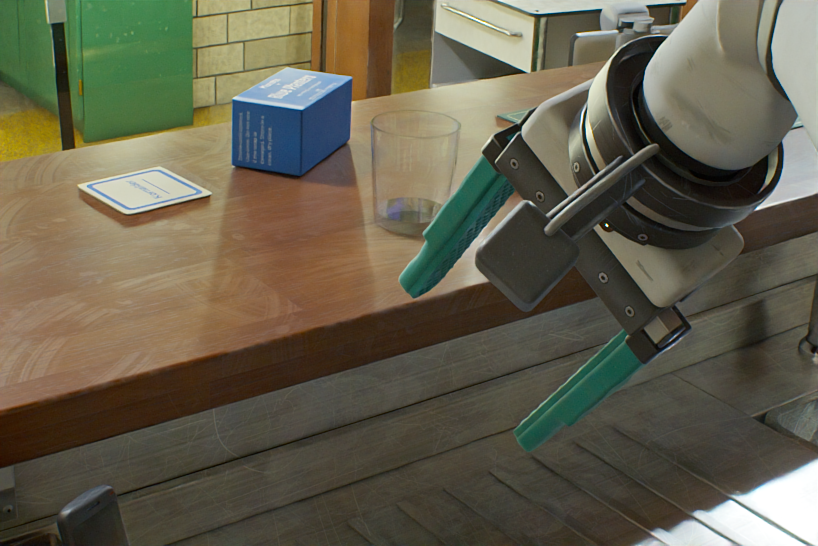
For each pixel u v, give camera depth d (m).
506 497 1.215
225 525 1.155
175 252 1.200
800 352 1.500
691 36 0.434
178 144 1.461
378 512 1.184
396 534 1.155
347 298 1.130
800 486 1.247
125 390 0.992
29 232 1.226
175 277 1.152
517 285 0.426
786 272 1.530
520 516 1.188
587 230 0.444
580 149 0.477
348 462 1.213
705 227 0.474
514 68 3.572
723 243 0.494
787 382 1.434
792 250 1.523
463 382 1.282
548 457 1.274
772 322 1.525
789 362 1.477
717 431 1.335
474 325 1.179
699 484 1.246
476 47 3.268
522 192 0.519
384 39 3.481
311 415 1.186
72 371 0.994
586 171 0.475
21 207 1.280
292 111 1.361
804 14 0.343
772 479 1.257
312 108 1.381
